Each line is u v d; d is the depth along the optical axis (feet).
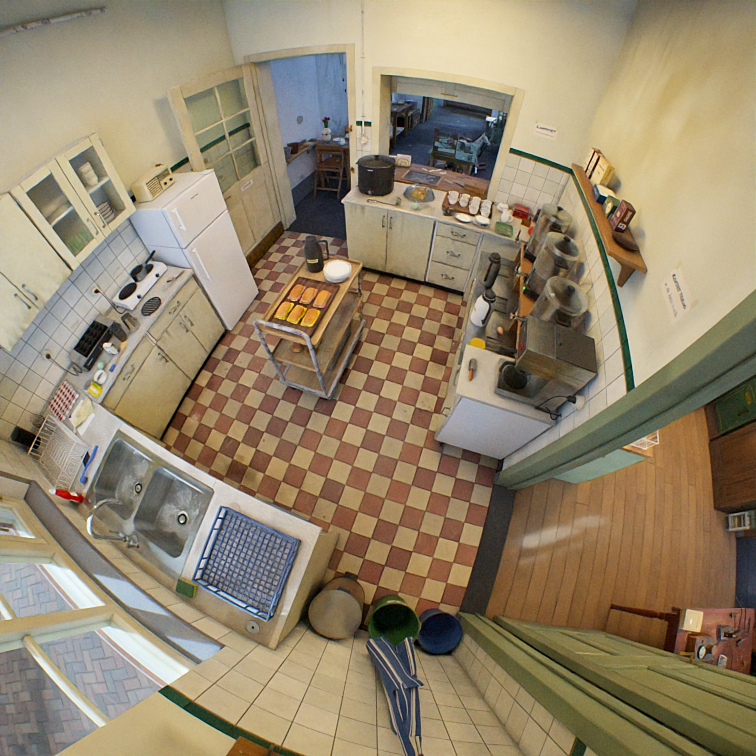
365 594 5.805
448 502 6.850
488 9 3.361
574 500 6.772
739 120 1.079
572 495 6.840
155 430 6.726
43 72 1.843
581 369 3.630
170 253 6.245
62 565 2.476
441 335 9.153
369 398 8.112
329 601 4.323
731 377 1.675
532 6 2.991
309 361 6.704
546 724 1.646
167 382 6.827
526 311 5.744
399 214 7.773
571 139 5.372
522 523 6.559
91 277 4.974
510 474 6.078
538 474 5.510
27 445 3.763
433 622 5.458
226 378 8.317
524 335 3.989
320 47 4.991
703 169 1.681
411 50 4.734
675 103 1.894
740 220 1.317
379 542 6.393
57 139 2.780
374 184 7.506
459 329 9.287
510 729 2.003
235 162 7.279
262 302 9.709
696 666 2.038
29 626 1.216
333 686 2.592
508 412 4.931
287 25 4.464
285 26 4.491
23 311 3.083
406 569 6.122
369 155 7.364
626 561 5.830
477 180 8.723
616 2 2.220
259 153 8.041
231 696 1.735
